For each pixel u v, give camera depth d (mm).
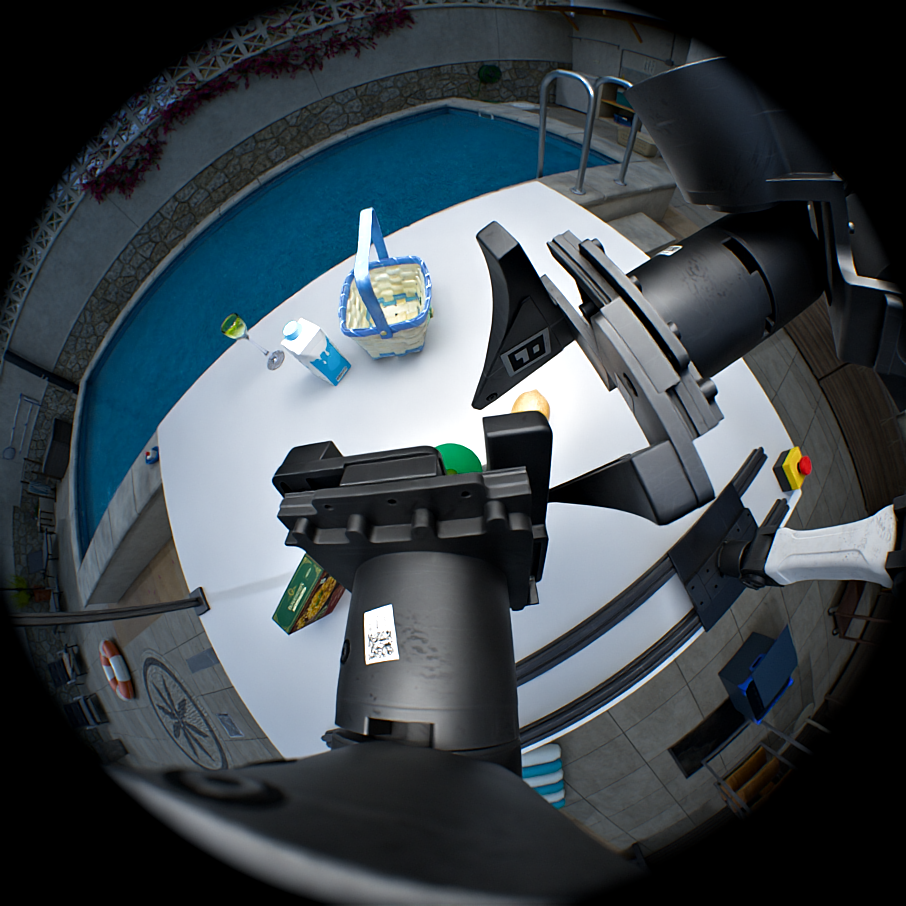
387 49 1297
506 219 613
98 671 1256
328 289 620
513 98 2594
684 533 395
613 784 773
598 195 1164
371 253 634
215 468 545
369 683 55
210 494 531
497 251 87
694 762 677
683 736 792
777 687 545
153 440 1155
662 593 377
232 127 1414
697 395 60
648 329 67
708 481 53
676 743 786
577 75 506
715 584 324
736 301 62
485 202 643
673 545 367
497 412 490
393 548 82
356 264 315
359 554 86
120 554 1162
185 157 1335
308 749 362
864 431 706
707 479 53
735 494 361
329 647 425
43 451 1851
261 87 1123
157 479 1082
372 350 495
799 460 326
